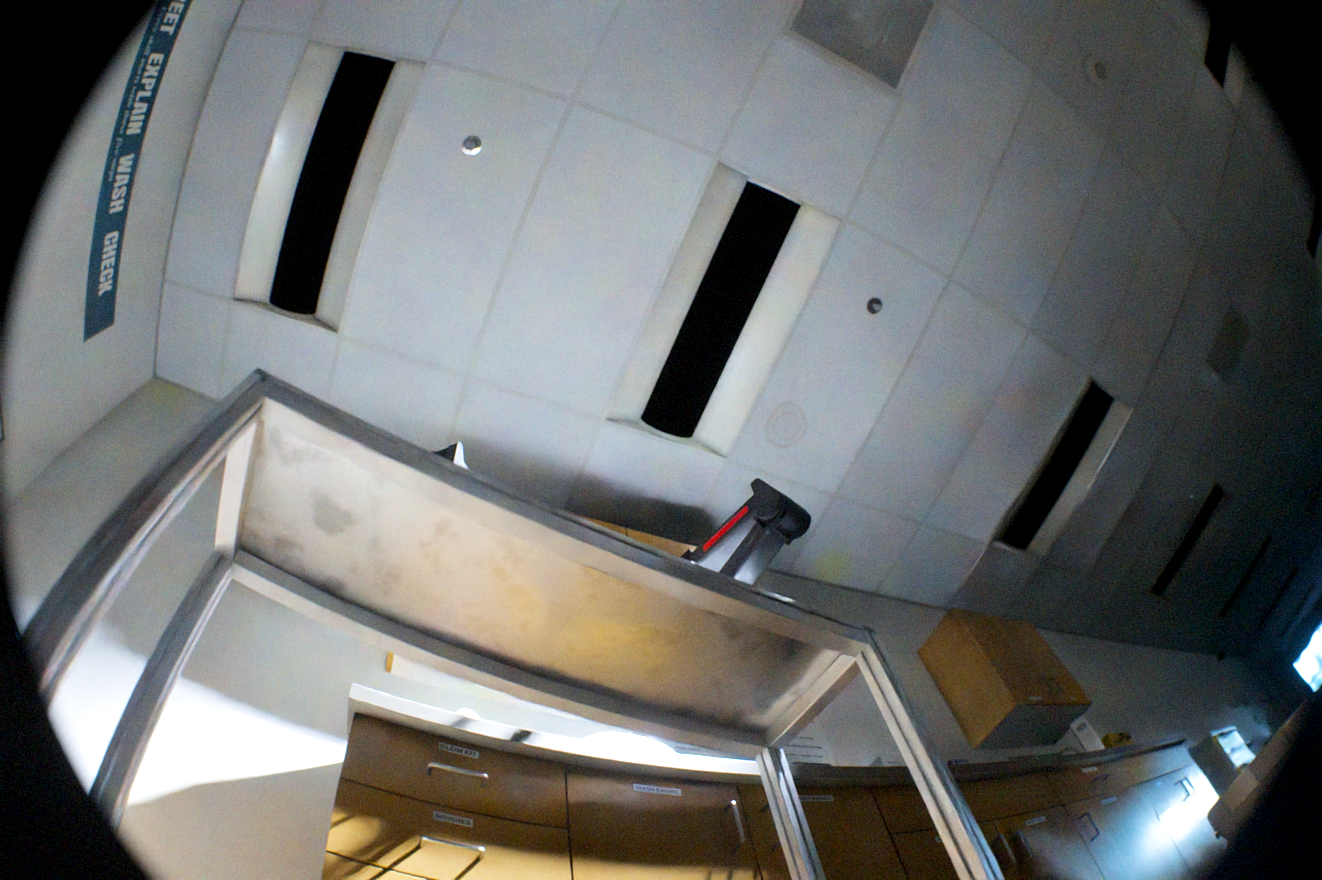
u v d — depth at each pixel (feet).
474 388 8.466
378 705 3.045
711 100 7.180
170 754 3.286
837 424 9.587
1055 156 7.988
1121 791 4.842
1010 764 4.696
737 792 3.699
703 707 3.489
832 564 10.856
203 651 4.408
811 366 9.083
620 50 6.711
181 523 5.525
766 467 9.737
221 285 7.040
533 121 6.985
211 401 7.722
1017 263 8.773
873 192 8.012
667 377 8.996
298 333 7.632
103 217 4.544
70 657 0.849
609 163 7.394
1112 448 10.904
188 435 1.677
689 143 7.407
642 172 7.510
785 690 3.531
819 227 8.317
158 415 6.734
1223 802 1.758
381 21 5.917
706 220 8.087
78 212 3.956
